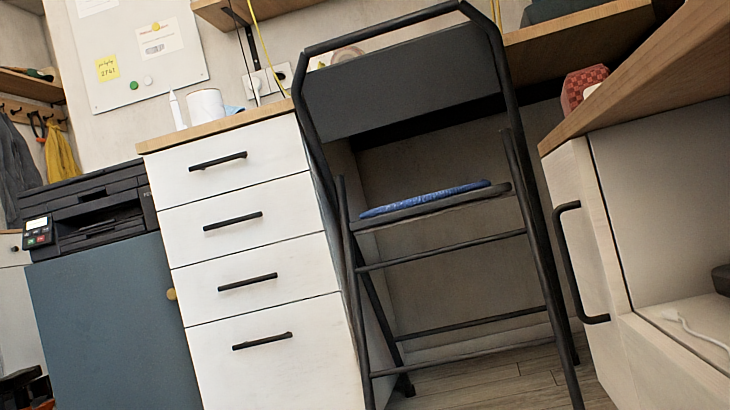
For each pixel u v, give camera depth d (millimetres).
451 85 1211
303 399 1294
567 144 722
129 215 1663
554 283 1374
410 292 1858
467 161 1825
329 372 1284
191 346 1334
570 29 1201
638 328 610
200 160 1325
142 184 1532
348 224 1261
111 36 1993
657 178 680
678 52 319
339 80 1227
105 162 2016
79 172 4106
